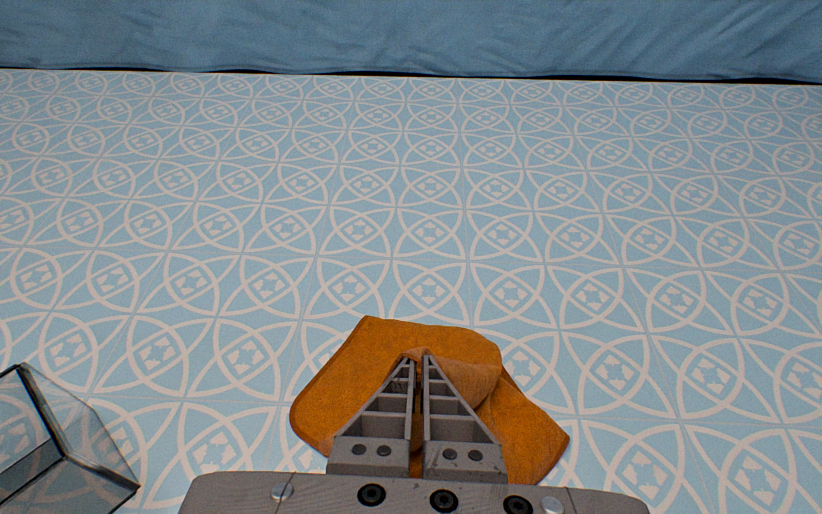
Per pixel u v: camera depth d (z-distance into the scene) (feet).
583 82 2.056
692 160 1.648
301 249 1.346
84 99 1.956
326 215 1.448
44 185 1.553
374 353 1.088
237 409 1.011
